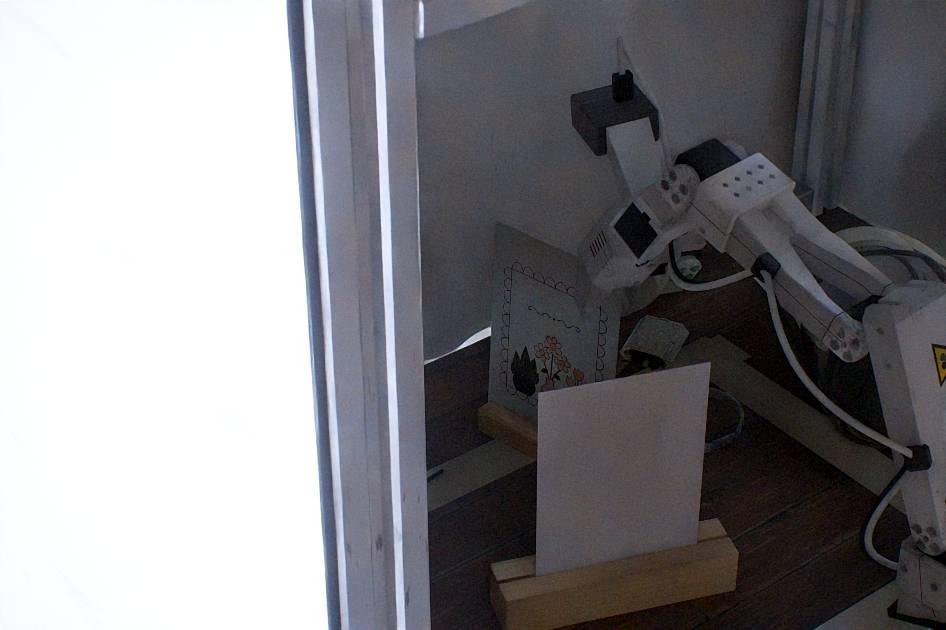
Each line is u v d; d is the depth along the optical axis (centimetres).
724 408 136.0
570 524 116.0
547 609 116.7
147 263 53.2
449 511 126.9
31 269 61.2
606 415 112.0
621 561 118.2
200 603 59.5
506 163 137.4
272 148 44.9
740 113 150.3
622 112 116.8
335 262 46.5
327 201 45.5
